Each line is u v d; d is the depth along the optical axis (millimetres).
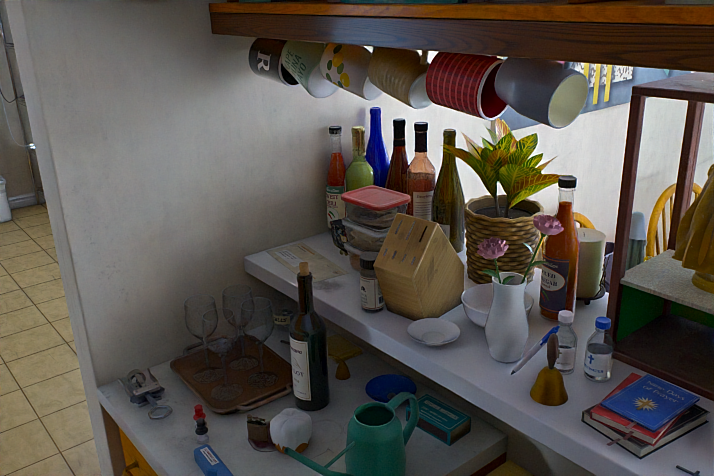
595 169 2601
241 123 1579
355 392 1469
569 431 996
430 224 1271
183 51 1446
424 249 1256
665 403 992
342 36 1125
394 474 1150
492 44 888
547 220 1083
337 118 1753
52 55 1286
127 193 1449
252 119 1595
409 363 1245
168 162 1490
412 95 1136
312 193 1765
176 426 1376
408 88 1126
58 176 1350
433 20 958
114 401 1465
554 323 1305
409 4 992
